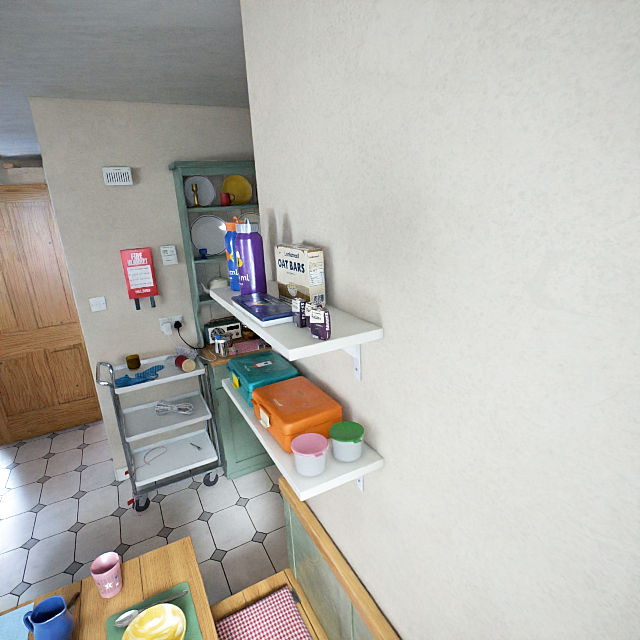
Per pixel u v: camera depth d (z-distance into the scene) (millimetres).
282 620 1300
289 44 850
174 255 2546
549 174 414
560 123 395
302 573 1403
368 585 989
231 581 1989
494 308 505
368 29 620
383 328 730
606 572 437
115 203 2355
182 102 2351
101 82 1893
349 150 724
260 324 773
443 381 613
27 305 3090
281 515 2385
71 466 2939
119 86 1971
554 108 397
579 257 402
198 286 2678
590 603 460
